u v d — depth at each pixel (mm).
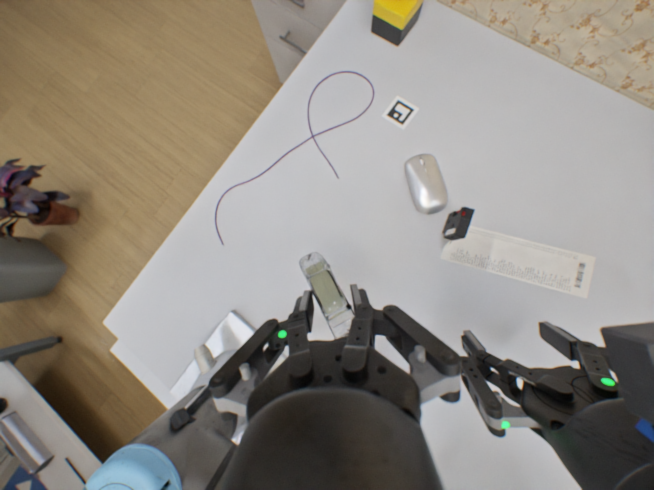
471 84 409
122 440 1258
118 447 1257
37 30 1608
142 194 1391
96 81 1509
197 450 227
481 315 371
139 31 1509
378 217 405
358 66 437
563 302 360
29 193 1090
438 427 363
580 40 359
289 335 135
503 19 395
